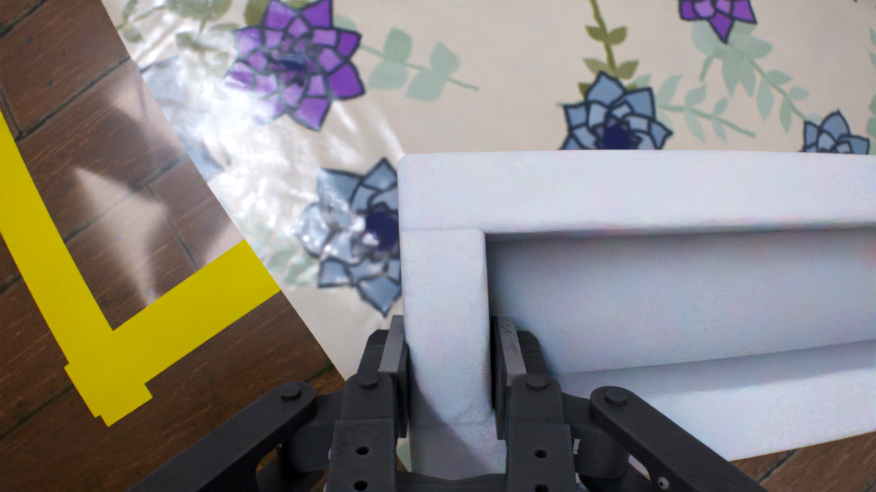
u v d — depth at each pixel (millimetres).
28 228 201
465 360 140
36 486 199
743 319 192
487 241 183
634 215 144
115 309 203
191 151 206
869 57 227
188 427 204
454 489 89
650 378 169
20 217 201
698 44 220
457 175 141
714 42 221
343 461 87
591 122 216
